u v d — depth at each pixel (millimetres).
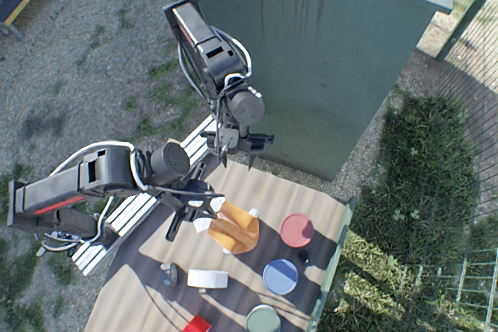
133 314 857
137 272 904
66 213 626
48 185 476
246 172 1013
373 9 656
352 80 928
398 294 1572
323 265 900
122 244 936
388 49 751
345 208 949
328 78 966
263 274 821
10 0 2338
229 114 640
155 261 916
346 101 1045
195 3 705
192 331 748
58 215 592
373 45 760
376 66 828
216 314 856
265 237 936
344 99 1039
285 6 751
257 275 896
